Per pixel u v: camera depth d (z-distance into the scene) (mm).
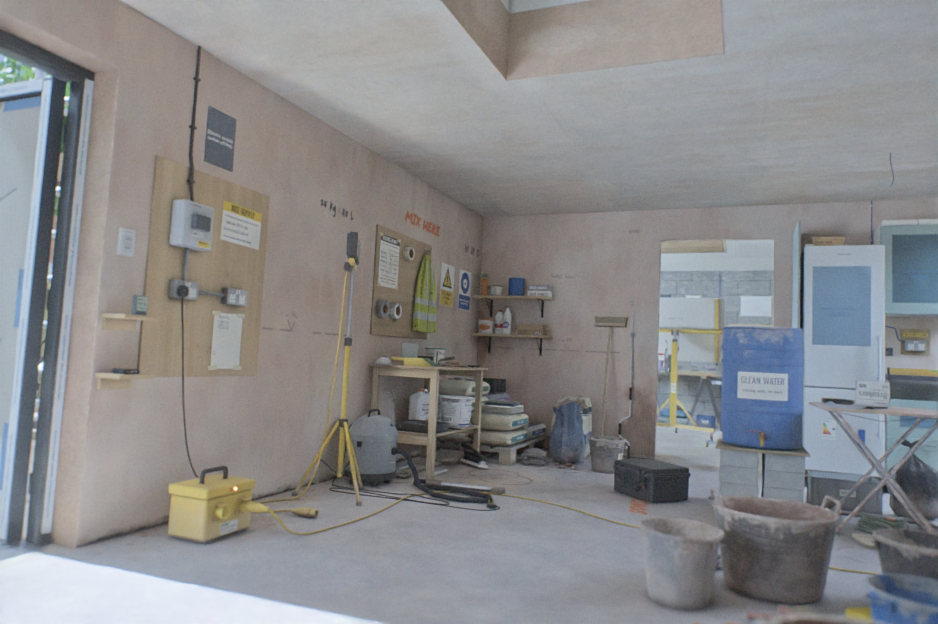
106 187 2888
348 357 4043
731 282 10049
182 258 3244
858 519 4051
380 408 5088
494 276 6930
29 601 2190
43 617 2071
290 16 2987
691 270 10225
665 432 8778
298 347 4134
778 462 3884
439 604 2339
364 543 3038
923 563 2399
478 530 3362
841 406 3742
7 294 2913
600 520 3702
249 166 3699
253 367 3729
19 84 2978
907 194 5398
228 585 2424
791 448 3929
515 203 6376
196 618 2120
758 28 2893
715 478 5304
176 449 3251
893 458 4938
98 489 2858
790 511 2838
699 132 4208
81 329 2869
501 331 6726
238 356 3612
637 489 4301
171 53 3184
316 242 4291
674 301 8303
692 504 4255
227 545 2906
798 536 2481
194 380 3351
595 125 4173
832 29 2871
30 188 2917
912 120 3842
